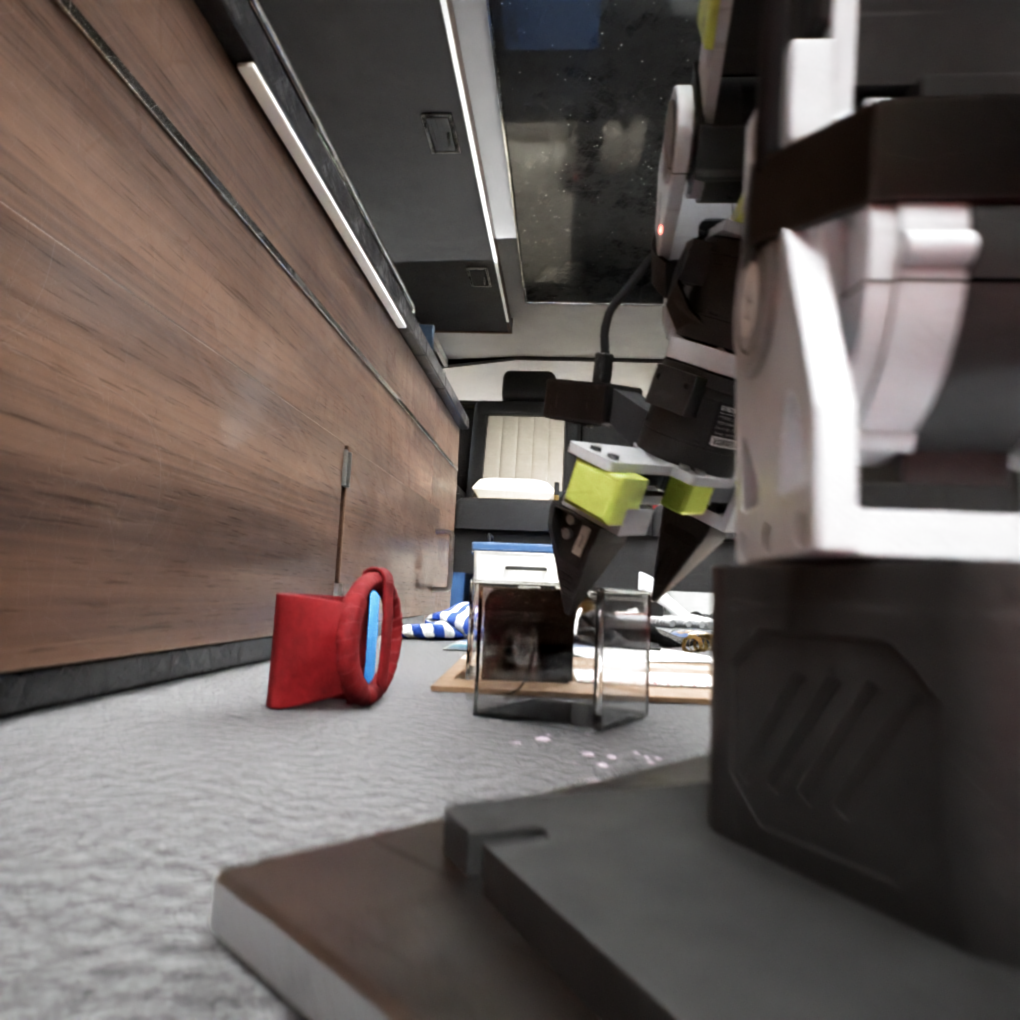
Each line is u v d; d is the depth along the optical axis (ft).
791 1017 0.281
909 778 0.374
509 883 0.419
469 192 6.199
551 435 10.395
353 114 5.242
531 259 7.826
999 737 0.339
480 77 5.130
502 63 4.949
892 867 0.378
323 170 2.286
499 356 11.095
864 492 3.385
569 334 10.092
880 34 0.511
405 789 0.837
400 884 0.462
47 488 1.125
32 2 1.141
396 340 3.583
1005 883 0.331
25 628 1.090
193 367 1.548
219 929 0.456
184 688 1.535
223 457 1.697
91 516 1.232
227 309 1.820
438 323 9.275
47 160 1.185
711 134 1.029
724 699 0.504
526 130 5.653
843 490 0.407
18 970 0.421
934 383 0.455
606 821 0.516
